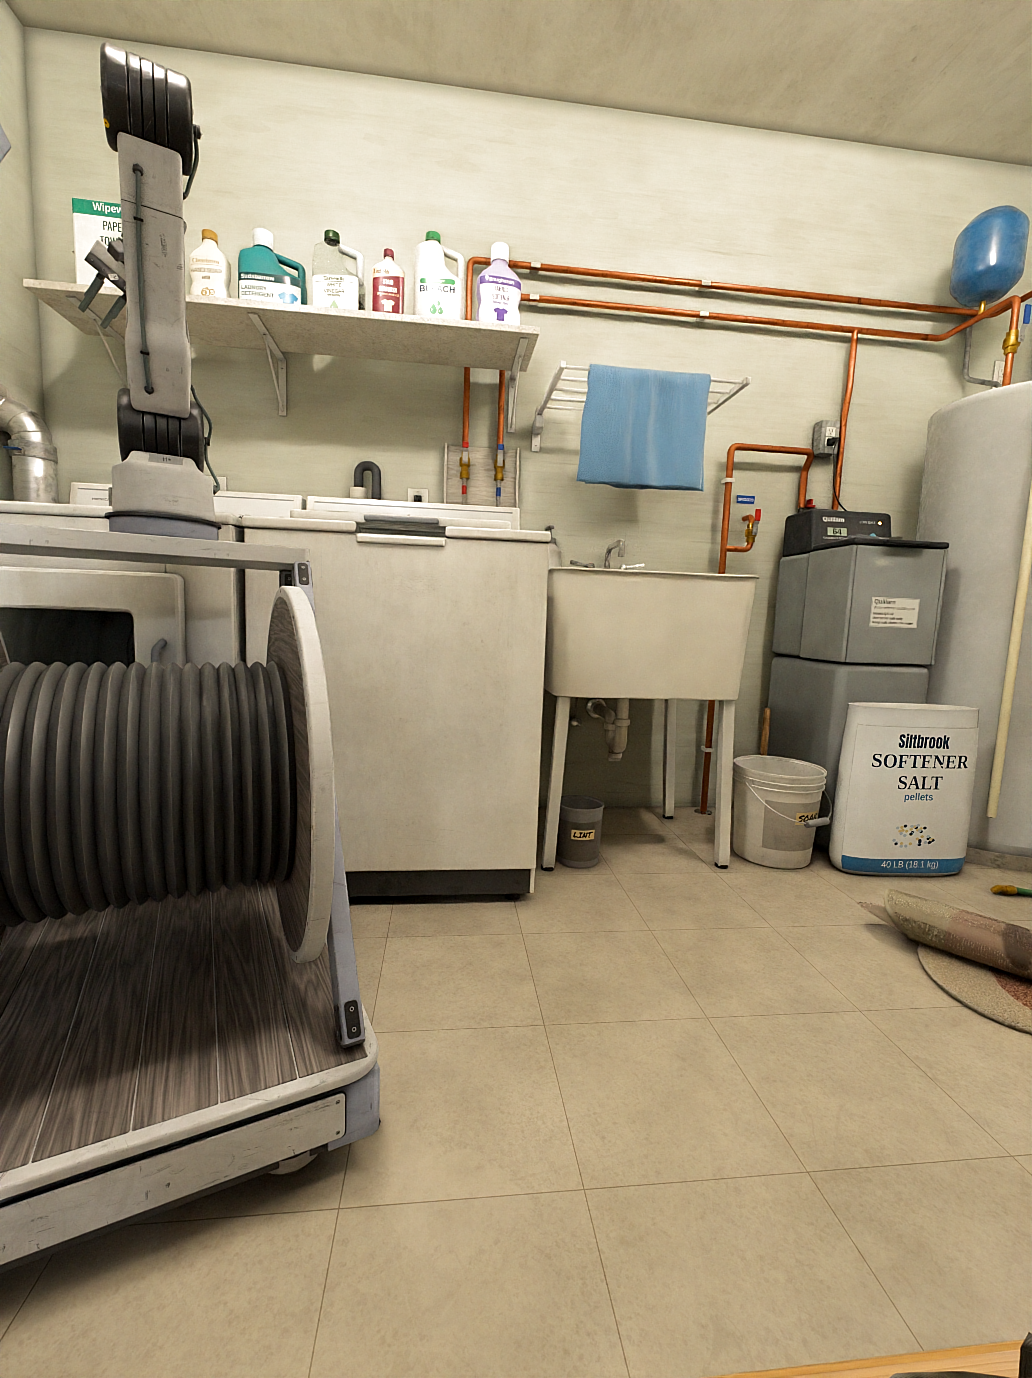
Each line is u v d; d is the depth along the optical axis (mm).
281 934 1037
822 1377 210
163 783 713
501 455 2023
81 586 1219
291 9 1700
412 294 1991
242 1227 691
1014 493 1771
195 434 1017
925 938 1311
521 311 2036
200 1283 633
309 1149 732
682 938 1359
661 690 1649
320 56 1841
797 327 2111
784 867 1765
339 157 1916
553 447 2104
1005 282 1935
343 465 2033
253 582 1314
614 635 1606
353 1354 577
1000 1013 1114
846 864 1742
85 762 679
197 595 1276
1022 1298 647
